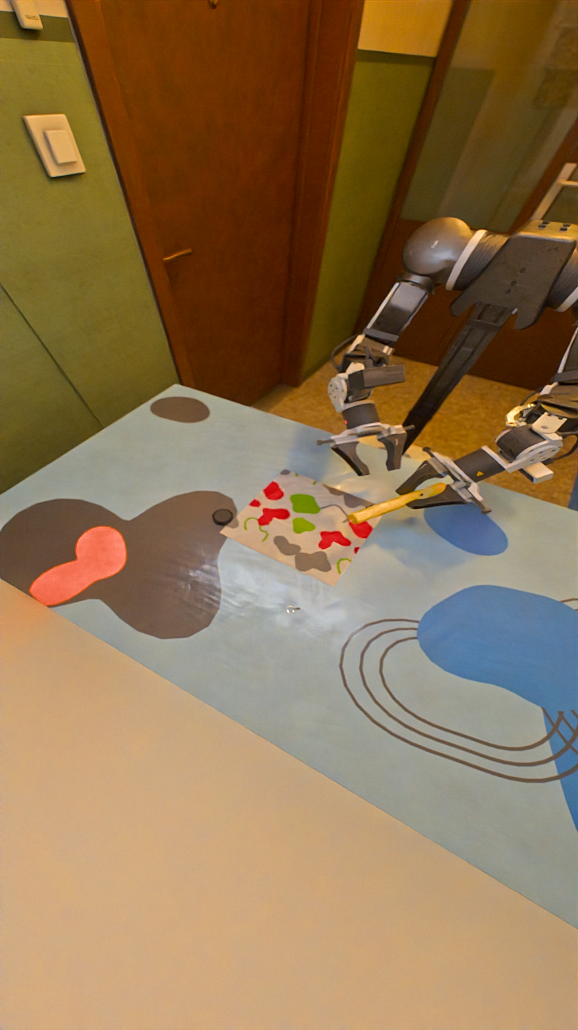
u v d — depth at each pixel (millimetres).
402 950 172
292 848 212
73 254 705
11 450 860
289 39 907
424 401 847
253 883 164
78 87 564
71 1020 83
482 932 232
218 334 1403
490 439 1895
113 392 1007
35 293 692
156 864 144
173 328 1033
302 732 439
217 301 1282
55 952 95
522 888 356
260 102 947
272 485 701
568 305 539
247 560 593
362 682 476
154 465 734
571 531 639
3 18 465
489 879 349
